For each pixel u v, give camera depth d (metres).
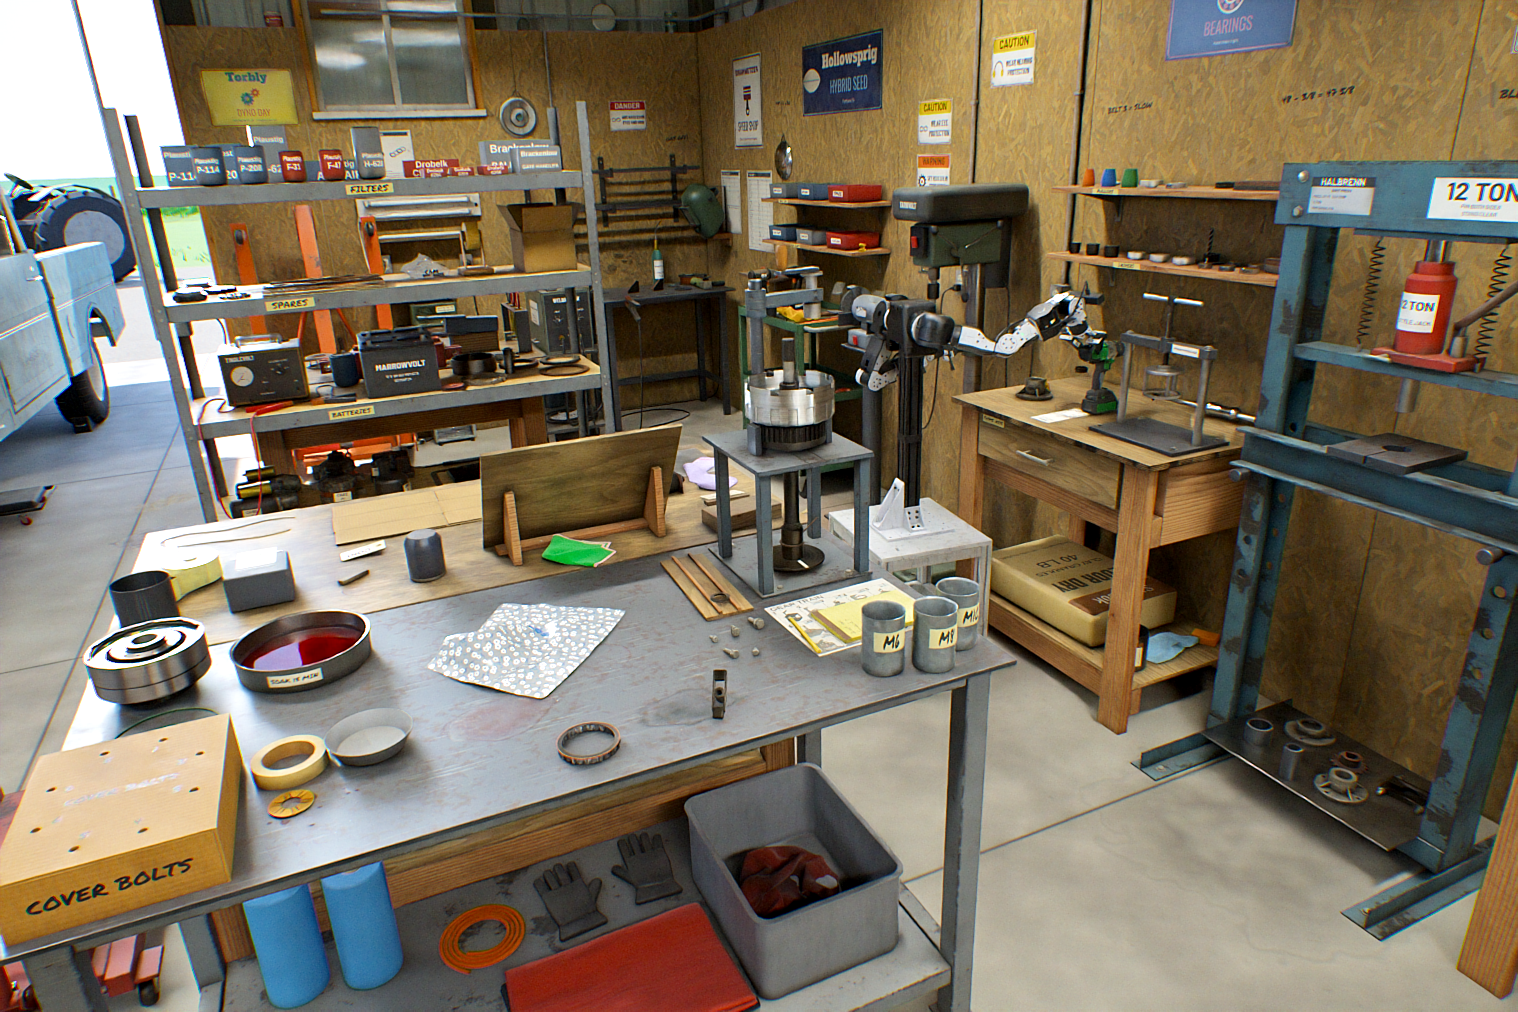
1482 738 2.121
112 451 6.218
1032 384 3.231
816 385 1.995
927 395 4.508
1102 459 2.740
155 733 1.384
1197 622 3.258
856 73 4.577
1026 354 3.818
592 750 1.452
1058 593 3.169
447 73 5.904
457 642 1.706
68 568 4.398
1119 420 2.894
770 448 1.911
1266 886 2.294
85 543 4.688
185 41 5.106
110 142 2.894
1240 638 2.637
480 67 5.737
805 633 1.761
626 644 1.762
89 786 1.270
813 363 5.410
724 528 2.081
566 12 5.972
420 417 4.027
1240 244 2.856
